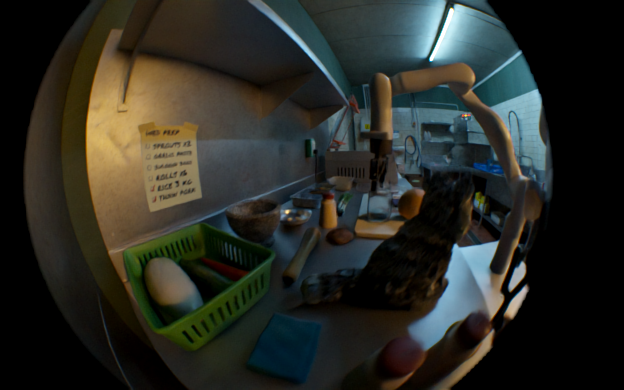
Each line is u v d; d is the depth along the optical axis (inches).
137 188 10.75
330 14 43.41
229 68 17.54
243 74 19.93
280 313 8.22
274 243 17.38
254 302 8.80
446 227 6.20
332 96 31.79
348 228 19.52
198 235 14.51
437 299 6.01
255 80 22.51
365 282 8.51
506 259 5.49
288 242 17.48
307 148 40.94
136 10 3.64
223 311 6.46
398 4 27.99
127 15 4.94
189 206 15.76
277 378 3.69
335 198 32.85
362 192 35.66
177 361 3.42
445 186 7.68
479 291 4.13
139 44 5.83
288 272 10.98
